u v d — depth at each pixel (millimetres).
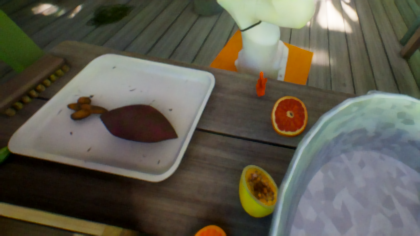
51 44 1199
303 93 516
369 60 1416
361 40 1554
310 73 1265
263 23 550
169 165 369
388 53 1482
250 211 307
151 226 313
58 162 357
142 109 390
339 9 1834
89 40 1253
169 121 427
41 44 1191
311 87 532
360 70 1331
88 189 336
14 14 1337
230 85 508
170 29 1403
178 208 331
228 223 325
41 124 392
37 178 338
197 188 353
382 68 1367
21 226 289
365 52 1462
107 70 497
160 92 471
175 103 456
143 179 339
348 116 329
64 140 380
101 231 225
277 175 381
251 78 530
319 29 1592
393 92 1233
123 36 1308
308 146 268
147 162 370
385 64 1397
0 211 227
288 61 755
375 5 1958
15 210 229
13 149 347
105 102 440
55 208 315
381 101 332
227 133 425
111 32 1321
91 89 458
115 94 456
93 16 1408
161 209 328
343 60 1379
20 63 514
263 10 450
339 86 1220
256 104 479
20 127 372
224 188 357
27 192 325
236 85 510
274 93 506
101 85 467
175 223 318
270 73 628
